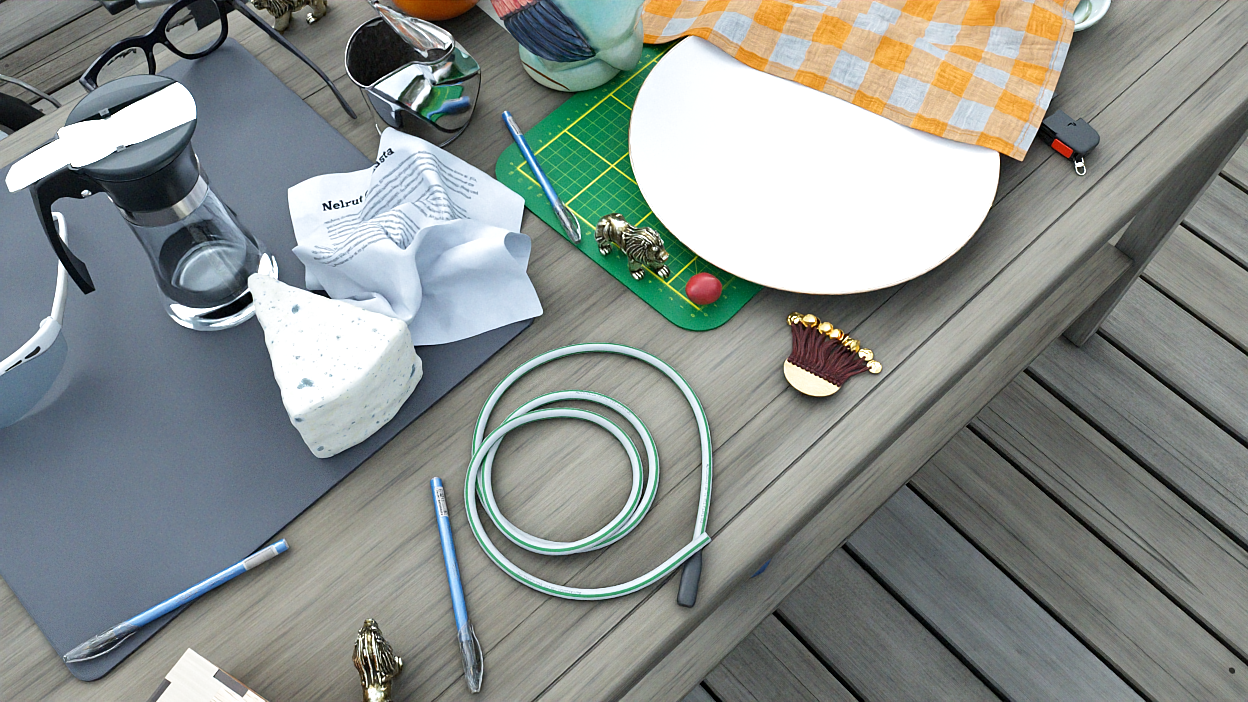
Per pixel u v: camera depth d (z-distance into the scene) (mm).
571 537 637
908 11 856
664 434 671
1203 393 1648
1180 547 1525
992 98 775
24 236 744
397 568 628
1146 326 1708
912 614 1500
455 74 754
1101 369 1668
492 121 800
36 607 613
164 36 792
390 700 563
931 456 1335
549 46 753
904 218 742
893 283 696
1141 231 1441
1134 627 1467
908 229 735
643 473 658
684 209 739
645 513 640
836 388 681
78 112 588
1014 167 777
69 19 2058
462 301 703
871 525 1540
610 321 712
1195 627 1467
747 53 812
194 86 814
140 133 584
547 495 650
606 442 668
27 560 627
